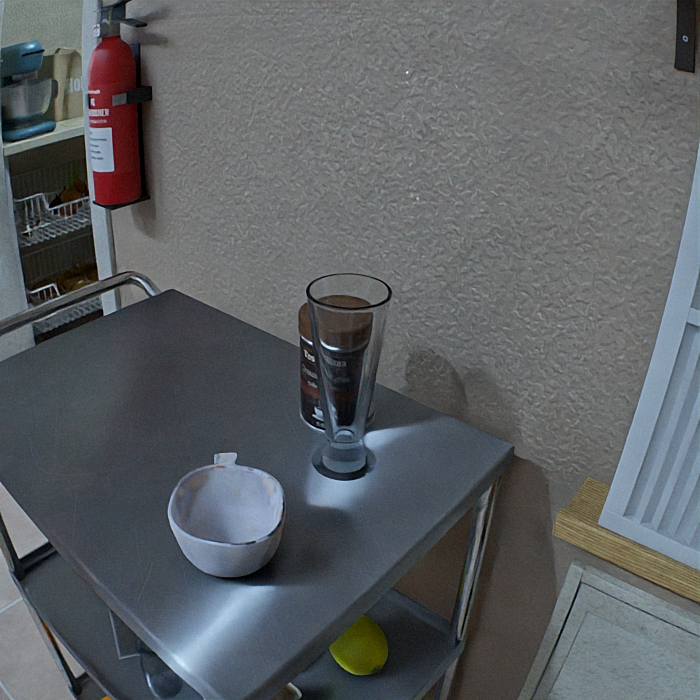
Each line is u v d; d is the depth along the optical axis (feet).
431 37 2.168
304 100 2.649
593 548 2.123
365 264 2.773
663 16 1.614
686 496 1.948
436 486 2.107
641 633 2.447
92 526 1.856
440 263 2.524
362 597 1.703
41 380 2.544
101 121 3.197
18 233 7.178
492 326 2.475
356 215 2.705
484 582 3.011
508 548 2.832
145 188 3.625
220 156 3.115
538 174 2.123
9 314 6.754
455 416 2.758
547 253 2.214
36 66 6.014
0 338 6.745
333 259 2.881
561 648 2.781
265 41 2.658
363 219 2.689
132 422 2.333
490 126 2.168
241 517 1.897
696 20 1.544
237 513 1.903
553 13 1.850
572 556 2.610
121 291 4.241
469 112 2.198
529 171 2.140
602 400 2.275
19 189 7.692
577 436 2.398
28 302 7.083
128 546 1.801
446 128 2.282
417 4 2.145
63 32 7.247
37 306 2.934
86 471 2.076
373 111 2.453
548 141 2.052
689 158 1.760
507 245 2.305
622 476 2.059
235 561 1.637
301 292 3.092
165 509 1.952
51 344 2.808
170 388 2.543
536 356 2.395
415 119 2.349
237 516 1.899
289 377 2.651
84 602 2.927
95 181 3.398
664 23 1.623
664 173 1.834
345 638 2.644
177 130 3.260
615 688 2.662
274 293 3.220
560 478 2.517
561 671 2.839
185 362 2.720
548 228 2.176
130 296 4.181
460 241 2.428
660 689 2.487
